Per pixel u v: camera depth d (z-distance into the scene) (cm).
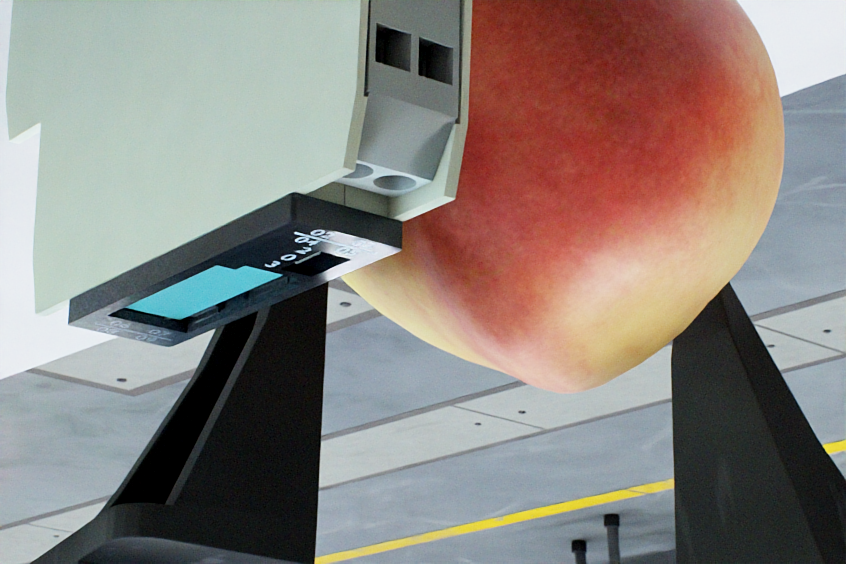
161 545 33.1
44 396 365.0
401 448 390.7
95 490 424.1
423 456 395.5
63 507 437.6
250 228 31.0
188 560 33.8
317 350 36.3
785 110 251.6
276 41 31.5
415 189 31.0
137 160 34.0
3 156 52.9
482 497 423.7
